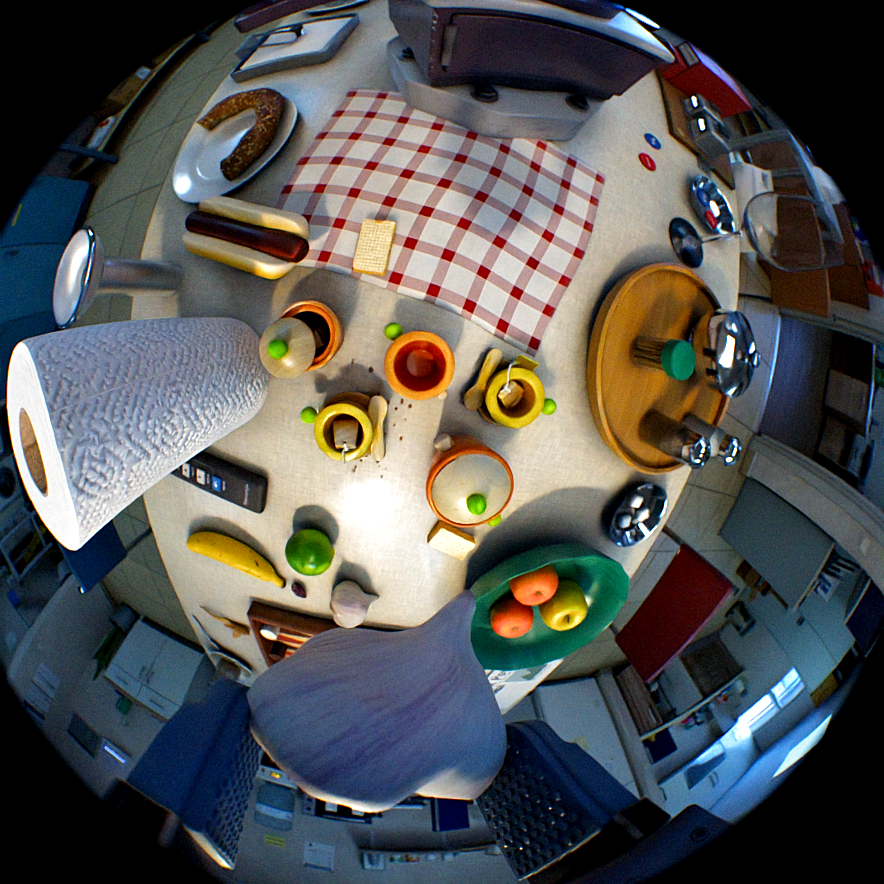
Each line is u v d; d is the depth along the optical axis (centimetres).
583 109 12.3
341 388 27.4
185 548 34.2
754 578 148.0
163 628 158.9
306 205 20.2
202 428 17.0
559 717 154.2
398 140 18.0
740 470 123.8
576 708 161.2
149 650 128.8
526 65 8.0
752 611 171.3
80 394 6.3
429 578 36.7
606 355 24.7
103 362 7.8
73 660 66.2
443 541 32.6
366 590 37.2
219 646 44.8
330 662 5.0
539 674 49.8
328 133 16.8
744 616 184.3
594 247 22.8
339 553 34.6
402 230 22.1
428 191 20.6
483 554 35.6
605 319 22.6
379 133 17.4
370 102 15.3
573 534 35.5
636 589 153.4
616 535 34.8
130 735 60.4
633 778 85.1
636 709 145.0
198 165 15.1
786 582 73.8
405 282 23.9
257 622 37.2
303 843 52.5
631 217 21.0
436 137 18.0
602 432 27.6
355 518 32.7
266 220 17.4
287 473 30.3
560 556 28.1
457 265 23.5
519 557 31.0
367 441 25.5
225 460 29.4
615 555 37.9
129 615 147.8
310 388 27.2
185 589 37.8
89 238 6.7
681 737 139.8
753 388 105.0
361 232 20.7
